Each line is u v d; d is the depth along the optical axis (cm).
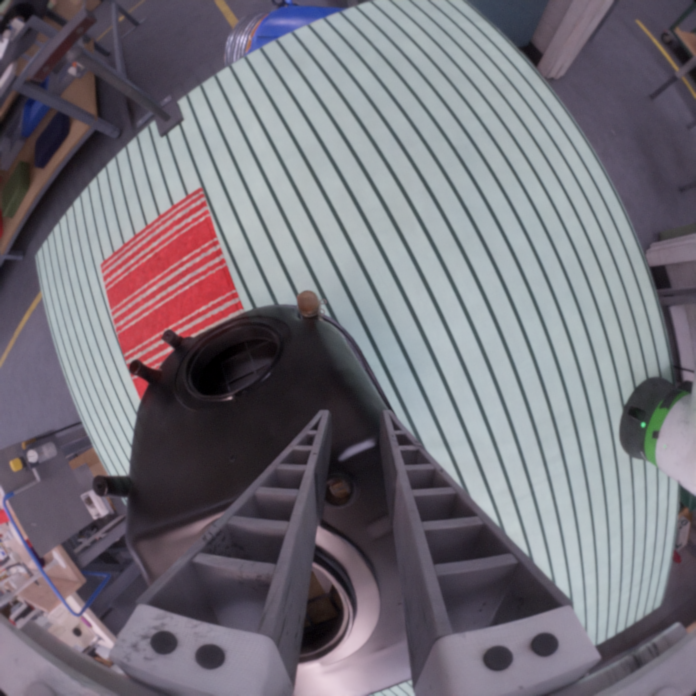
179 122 45.1
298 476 8.7
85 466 73.9
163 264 48.6
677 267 80.5
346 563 12.7
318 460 9.5
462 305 42.8
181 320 49.1
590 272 39.0
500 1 58.6
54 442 73.6
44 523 56.1
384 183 42.3
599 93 88.8
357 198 43.1
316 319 23.7
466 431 44.7
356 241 43.9
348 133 42.0
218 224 46.7
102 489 13.0
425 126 40.1
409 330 44.3
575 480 42.8
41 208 143.5
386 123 40.9
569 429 42.2
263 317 25.6
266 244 45.9
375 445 14.5
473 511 6.4
